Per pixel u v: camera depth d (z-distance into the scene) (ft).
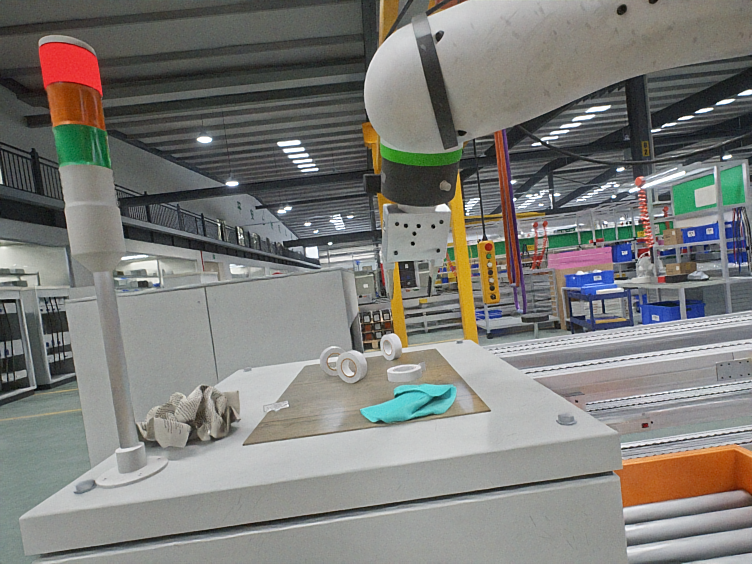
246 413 2.136
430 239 1.897
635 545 4.408
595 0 0.963
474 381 2.204
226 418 1.941
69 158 1.414
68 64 1.407
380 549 1.362
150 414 1.846
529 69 1.018
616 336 8.126
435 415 1.730
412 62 1.050
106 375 5.159
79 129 1.422
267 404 2.258
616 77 1.080
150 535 1.327
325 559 1.356
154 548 1.330
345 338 5.270
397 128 1.126
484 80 1.037
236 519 1.337
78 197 1.420
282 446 1.623
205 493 1.330
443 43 1.030
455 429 1.577
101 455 5.197
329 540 1.354
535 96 1.071
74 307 5.109
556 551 1.389
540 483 1.416
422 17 1.089
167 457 1.658
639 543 4.393
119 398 1.504
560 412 1.617
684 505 4.764
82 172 1.423
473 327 17.559
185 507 1.329
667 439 6.523
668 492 4.984
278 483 1.339
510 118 1.131
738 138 1.327
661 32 0.978
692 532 4.407
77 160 1.418
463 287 17.470
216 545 1.338
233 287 5.183
